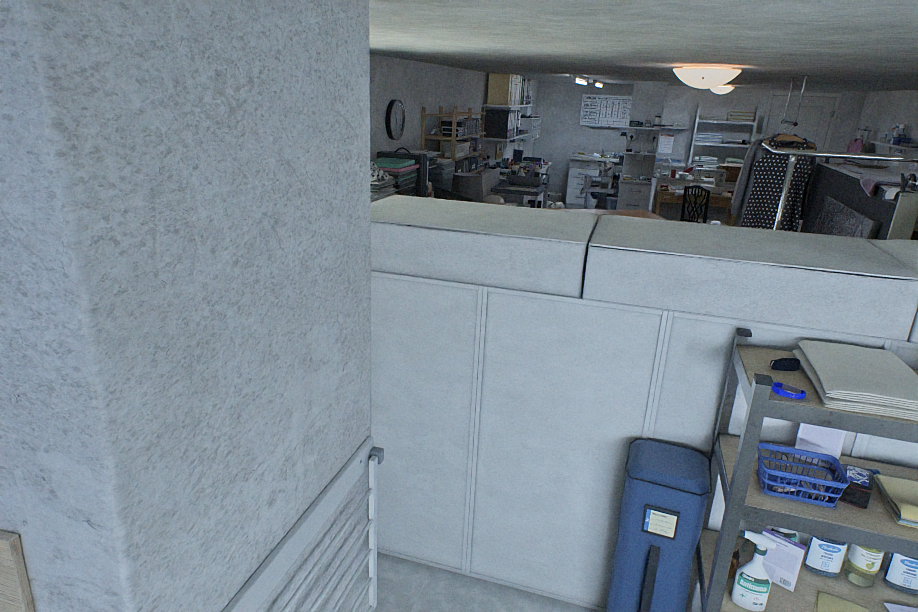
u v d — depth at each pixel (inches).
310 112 33.21
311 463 39.06
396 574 96.71
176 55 23.51
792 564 71.98
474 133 227.70
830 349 67.97
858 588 73.93
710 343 75.37
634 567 76.70
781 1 52.20
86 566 25.27
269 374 32.82
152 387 24.64
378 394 91.93
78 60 19.64
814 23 65.64
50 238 20.46
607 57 134.58
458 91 245.17
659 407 79.77
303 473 38.19
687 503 71.70
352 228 40.08
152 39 22.33
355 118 38.39
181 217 24.88
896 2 51.14
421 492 95.19
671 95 392.94
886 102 330.99
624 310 77.19
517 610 91.18
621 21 69.72
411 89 197.04
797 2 52.47
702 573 74.75
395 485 96.25
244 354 30.36
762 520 64.21
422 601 91.93
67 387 22.41
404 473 95.02
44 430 23.47
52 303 21.34
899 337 68.94
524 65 191.46
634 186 307.74
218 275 27.60
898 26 66.17
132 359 23.43
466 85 254.58
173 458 26.44
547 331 81.04
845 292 69.07
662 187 315.33
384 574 96.60
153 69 22.54
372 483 46.86
